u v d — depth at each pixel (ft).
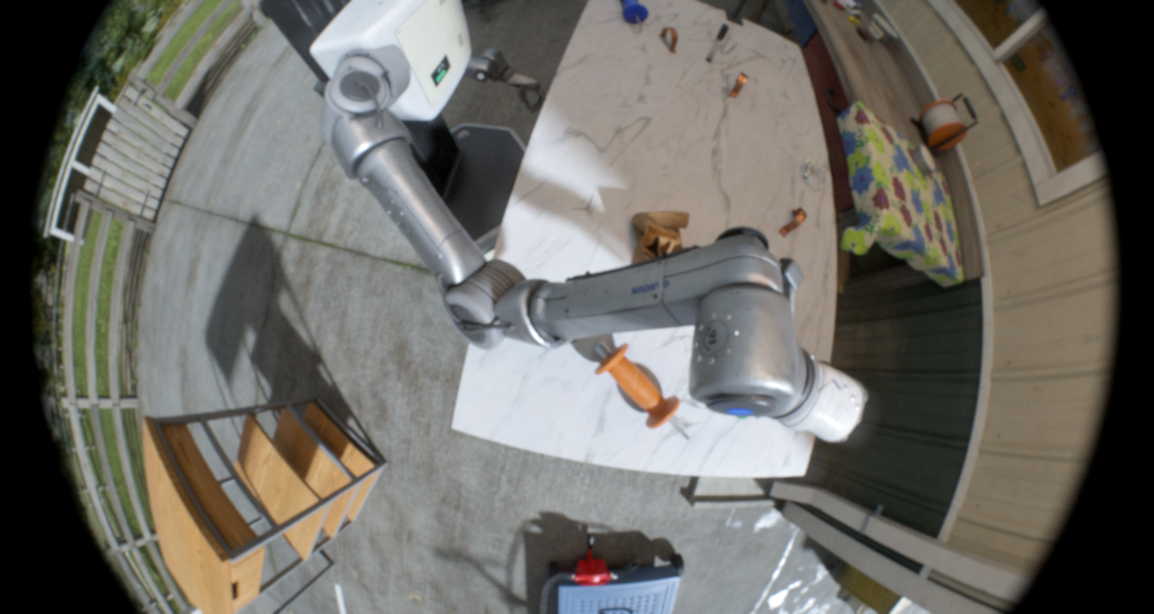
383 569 3.332
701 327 0.660
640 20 2.177
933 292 2.191
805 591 3.373
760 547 3.662
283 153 4.544
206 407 3.471
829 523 2.686
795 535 3.689
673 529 3.746
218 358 3.726
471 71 2.578
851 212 2.201
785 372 0.516
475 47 5.047
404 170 1.209
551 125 1.979
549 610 3.381
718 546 3.682
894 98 1.990
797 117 2.143
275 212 4.318
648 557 3.645
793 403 0.595
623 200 1.903
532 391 1.694
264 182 4.420
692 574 3.575
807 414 0.693
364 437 3.790
